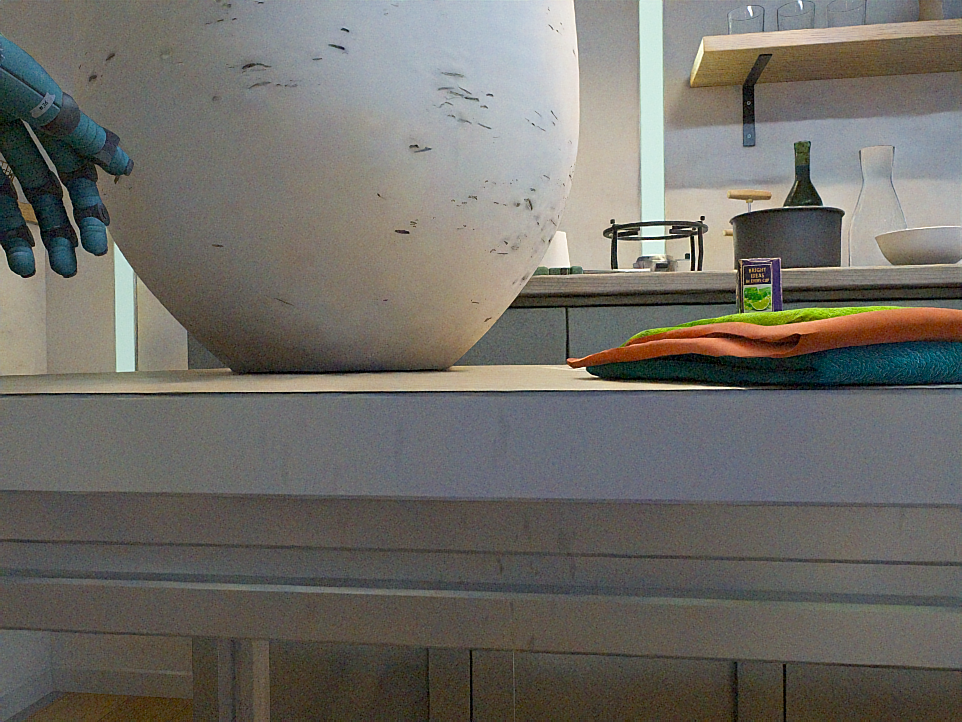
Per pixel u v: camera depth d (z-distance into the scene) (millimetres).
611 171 1686
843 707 1214
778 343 234
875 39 1416
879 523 221
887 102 1601
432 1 461
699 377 273
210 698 1362
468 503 238
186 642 1843
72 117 385
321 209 468
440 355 584
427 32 460
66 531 258
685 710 1249
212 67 447
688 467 219
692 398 218
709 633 228
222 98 449
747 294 511
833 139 1618
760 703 1224
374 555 254
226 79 446
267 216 470
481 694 1290
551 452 224
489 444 227
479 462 227
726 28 1647
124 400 244
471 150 485
